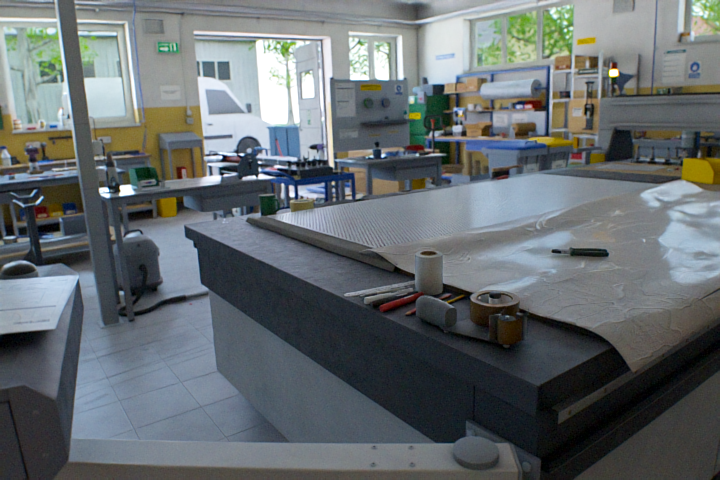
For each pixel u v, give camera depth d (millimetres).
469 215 2258
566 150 6014
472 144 8588
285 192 4858
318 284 1488
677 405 1370
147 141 7730
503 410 1028
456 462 817
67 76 3134
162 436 2256
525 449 997
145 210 7794
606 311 1160
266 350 2021
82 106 3210
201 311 3732
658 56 6703
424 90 9739
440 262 1350
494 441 1044
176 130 7944
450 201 2623
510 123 8774
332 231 2059
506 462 811
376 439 1476
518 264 1531
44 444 645
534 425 969
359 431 1546
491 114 9034
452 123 9897
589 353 1005
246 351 2202
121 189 3689
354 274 1567
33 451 640
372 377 1397
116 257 4020
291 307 1725
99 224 3384
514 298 1144
